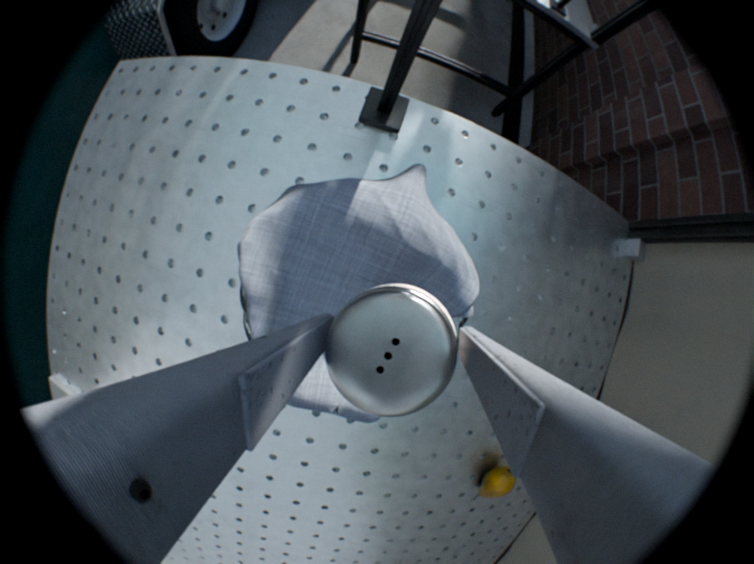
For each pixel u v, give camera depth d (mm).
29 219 347
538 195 407
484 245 392
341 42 1046
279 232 243
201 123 309
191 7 483
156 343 315
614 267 453
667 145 464
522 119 1233
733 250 210
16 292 318
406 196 237
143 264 306
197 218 319
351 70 1067
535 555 386
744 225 170
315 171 345
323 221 243
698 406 224
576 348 442
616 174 685
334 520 378
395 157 362
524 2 496
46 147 335
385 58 1090
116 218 291
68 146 439
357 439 376
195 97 302
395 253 234
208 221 323
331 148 346
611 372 457
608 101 700
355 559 393
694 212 390
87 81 386
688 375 269
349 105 346
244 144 325
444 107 1154
